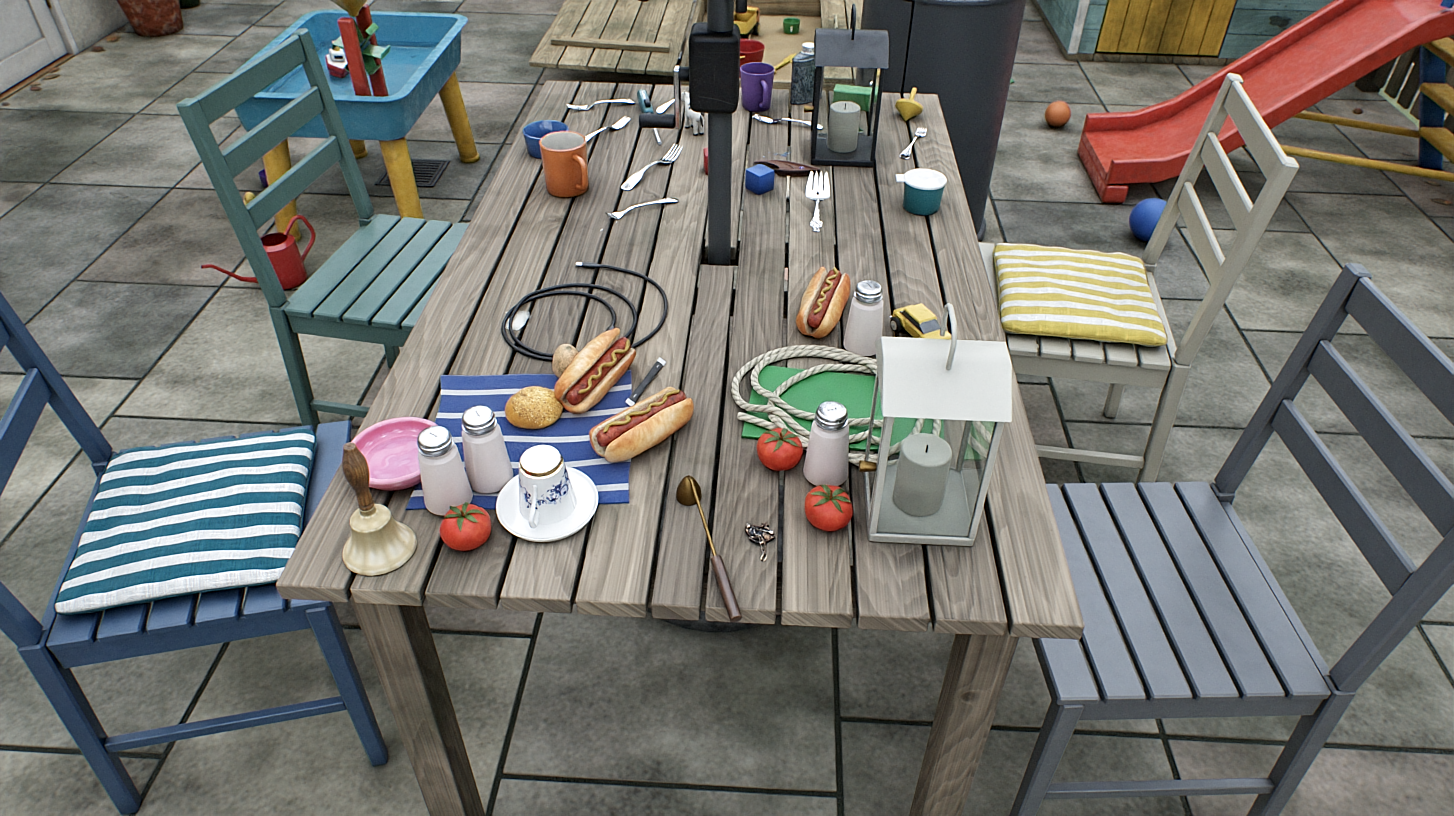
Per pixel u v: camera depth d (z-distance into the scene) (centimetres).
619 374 135.3
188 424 241.6
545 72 425.5
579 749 175.0
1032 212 333.8
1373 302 133.1
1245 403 254.9
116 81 410.0
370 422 130.3
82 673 185.5
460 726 178.2
